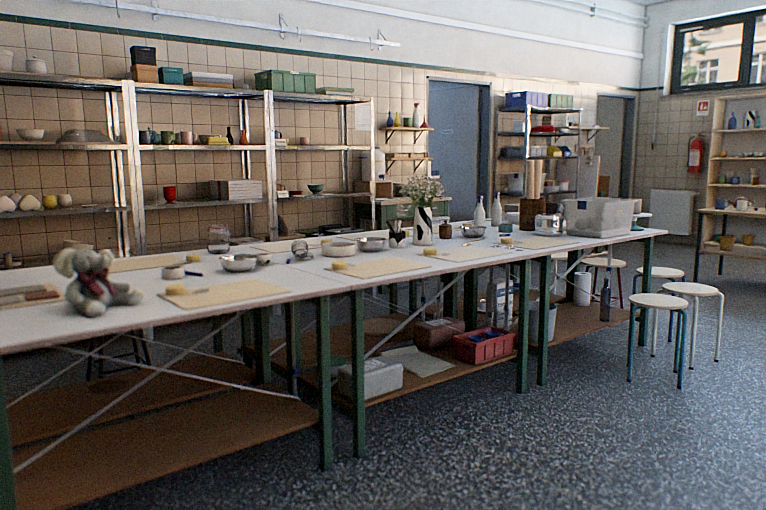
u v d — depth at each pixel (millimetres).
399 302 5113
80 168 4126
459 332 3305
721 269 6139
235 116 4771
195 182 4637
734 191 7584
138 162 3921
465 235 3526
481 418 2867
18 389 3287
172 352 3868
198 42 4514
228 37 4655
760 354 3752
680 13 7888
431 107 7272
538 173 3868
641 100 8425
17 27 3806
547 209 7127
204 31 4534
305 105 5152
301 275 2477
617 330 4266
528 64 6896
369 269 2572
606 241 3367
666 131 8193
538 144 7198
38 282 2386
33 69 3600
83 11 4021
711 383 3288
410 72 5827
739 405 3005
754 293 5348
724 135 7607
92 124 4138
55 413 2475
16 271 2618
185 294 2139
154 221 4481
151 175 4425
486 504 2170
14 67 3822
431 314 3930
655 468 2412
